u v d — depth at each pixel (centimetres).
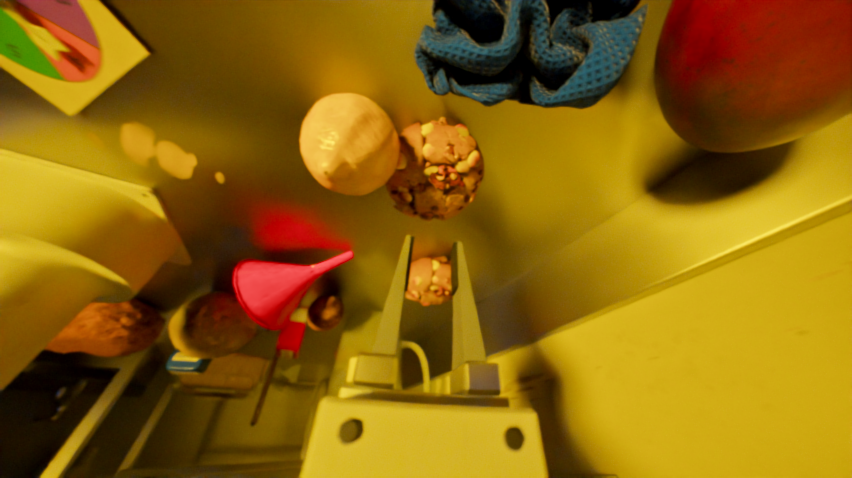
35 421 69.4
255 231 25.8
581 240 29.7
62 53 12.6
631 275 23.6
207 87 15.1
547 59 12.3
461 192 19.4
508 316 35.7
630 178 23.2
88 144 17.1
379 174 14.2
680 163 22.0
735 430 16.4
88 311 29.7
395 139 14.4
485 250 31.1
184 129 17.0
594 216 27.2
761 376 16.2
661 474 18.7
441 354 46.2
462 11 11.9
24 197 15.8
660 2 13.0
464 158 17.1
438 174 17.7
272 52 14.0
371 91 16.2
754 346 17.0
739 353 17.5
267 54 14.0
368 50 14.3
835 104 9.5
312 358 63.7
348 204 23.9
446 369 43.4
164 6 11.9
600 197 25.0
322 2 12.4
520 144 19.9
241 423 108.3
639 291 22.6
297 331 37.2
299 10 12.6
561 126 18.8
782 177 16.7
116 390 48.7
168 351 69.3
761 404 15.8
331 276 33.6
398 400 8.2
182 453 91.9
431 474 5.8
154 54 13.4
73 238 16.7
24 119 15.3
